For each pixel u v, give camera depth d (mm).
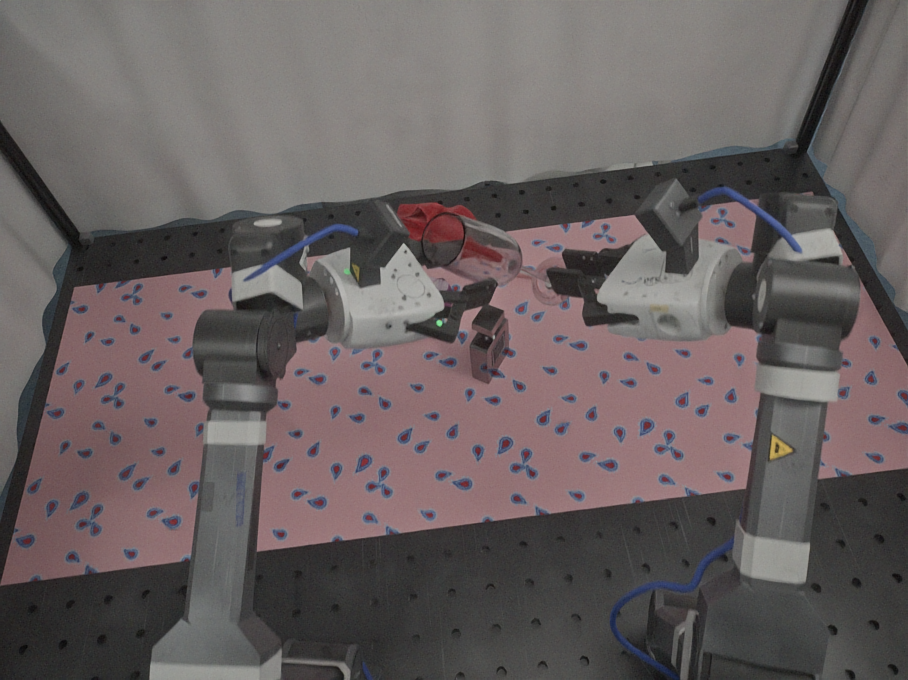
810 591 954
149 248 1391
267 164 1328
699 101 1320
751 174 1385
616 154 1407
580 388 1149
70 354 1260
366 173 1372
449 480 1077
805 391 509
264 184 1360
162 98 1202
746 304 601
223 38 1126
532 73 1237
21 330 1212
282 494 1084
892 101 1157
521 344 1204
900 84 1132
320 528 1050
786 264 520
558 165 1417
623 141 1384
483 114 1301
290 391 1185
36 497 1111
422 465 1094
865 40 1200
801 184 1361
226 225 1410
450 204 1398
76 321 1301
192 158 1306
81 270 1384
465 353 1202
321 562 1023
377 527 1045
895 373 1123
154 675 533
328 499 1074
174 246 1389
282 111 1255
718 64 1264
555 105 1307
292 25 1126
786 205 560
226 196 1400
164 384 1211
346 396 1172
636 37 1209
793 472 518
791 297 509
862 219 1281
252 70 1184
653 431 1098
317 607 989
